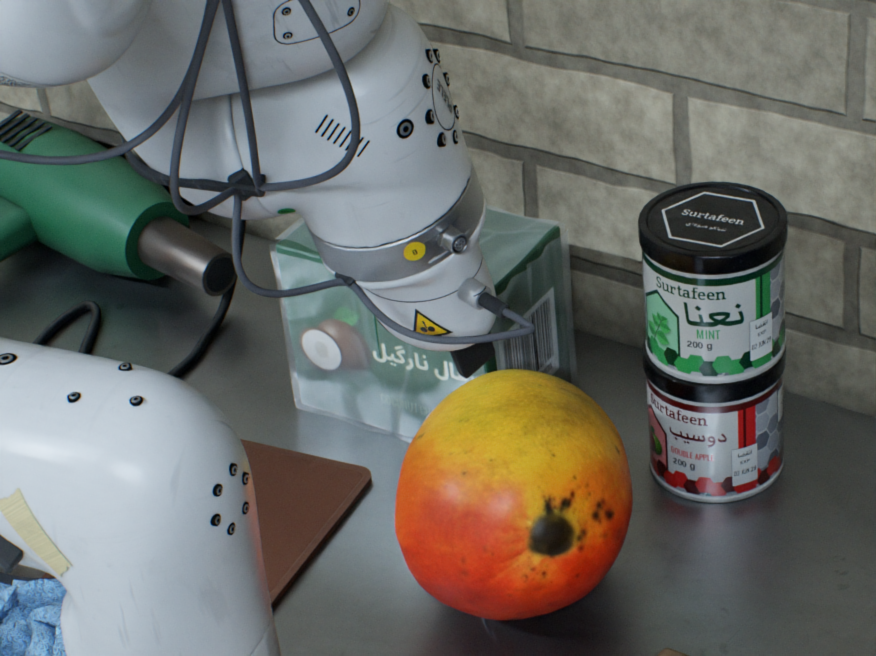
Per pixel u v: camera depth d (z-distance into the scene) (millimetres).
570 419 939
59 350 693
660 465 1058
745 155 1069
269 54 697
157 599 665
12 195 1275
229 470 668
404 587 1004
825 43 1004
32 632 924
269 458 1095
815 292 1093
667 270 979
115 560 655
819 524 1031
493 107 1148
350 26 705
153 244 1223
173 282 1269
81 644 690
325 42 651
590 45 1086
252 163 752
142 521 650
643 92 1083
